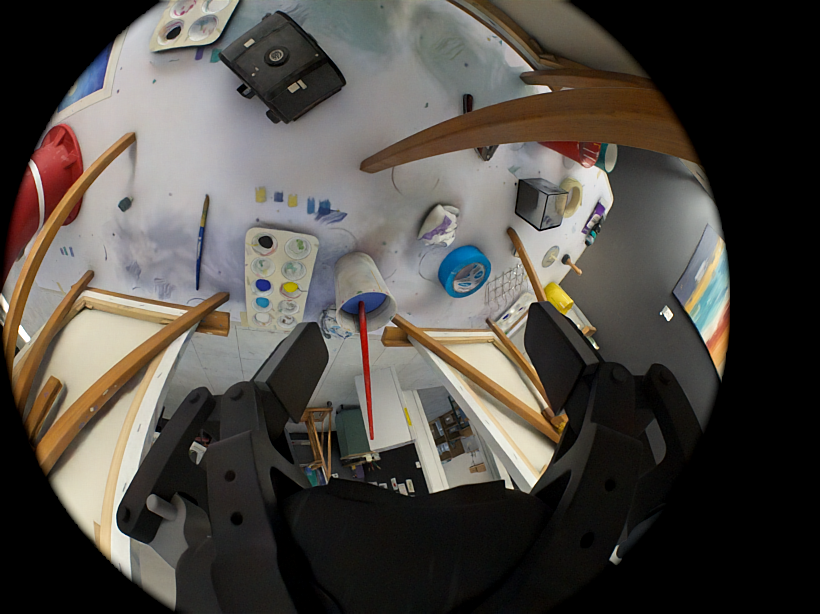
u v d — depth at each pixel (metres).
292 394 0.067
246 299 0.369
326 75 0.140
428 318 0.555
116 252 0.218
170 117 0.131
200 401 0.051
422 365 2.565
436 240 0.326
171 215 0.230
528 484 0.151
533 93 0.174
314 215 0.305
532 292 0.600
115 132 0.093
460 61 0.152
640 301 0.608
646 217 0.499
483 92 0.188
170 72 0.082
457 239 0.390
